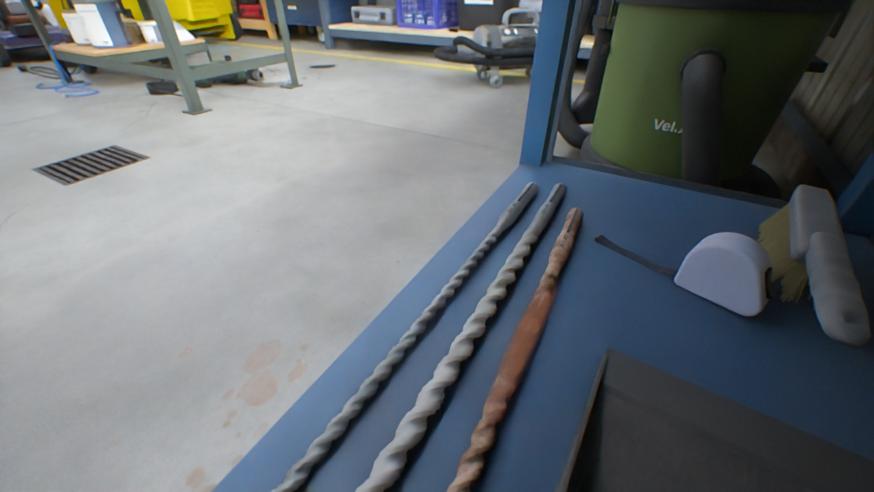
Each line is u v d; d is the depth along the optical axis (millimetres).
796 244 320
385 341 303
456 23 2667
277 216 835
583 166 712
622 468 221
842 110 834
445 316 326
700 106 597
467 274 360
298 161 1087
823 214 352
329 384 271
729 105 686
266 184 965
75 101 1619
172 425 443
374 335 308
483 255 387
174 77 1418
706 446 231
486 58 1716
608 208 481
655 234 432
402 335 308
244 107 1542
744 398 262
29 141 1218
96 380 492
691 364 286
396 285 649
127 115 1451
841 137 801
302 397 262
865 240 425
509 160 1099
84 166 1057
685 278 350
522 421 249
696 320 323
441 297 329
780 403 259
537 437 240
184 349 534
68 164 1068
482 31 1717
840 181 689
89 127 1333
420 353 294
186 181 977
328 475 221
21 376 496
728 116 698
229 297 622
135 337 552
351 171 1031
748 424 243
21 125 1352
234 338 551
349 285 648
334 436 231
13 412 454
